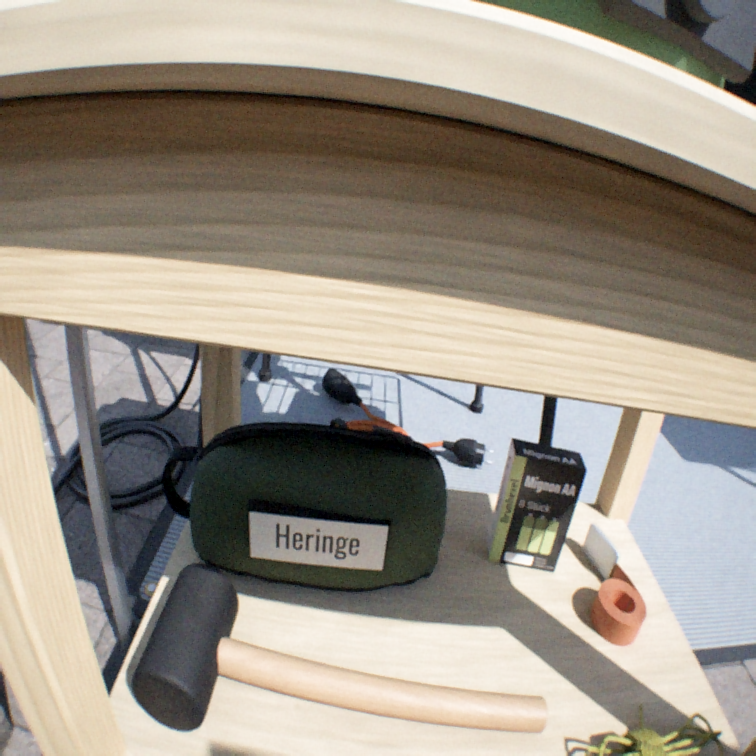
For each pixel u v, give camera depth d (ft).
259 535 1.229
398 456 1.310
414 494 1.244
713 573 2.273
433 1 0.247
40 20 0.246
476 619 1.332
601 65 0.248
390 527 1.246
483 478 2.900
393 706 0.993
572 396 0.418
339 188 0.366
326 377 3.457
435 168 0.357
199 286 0.397
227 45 0.256
